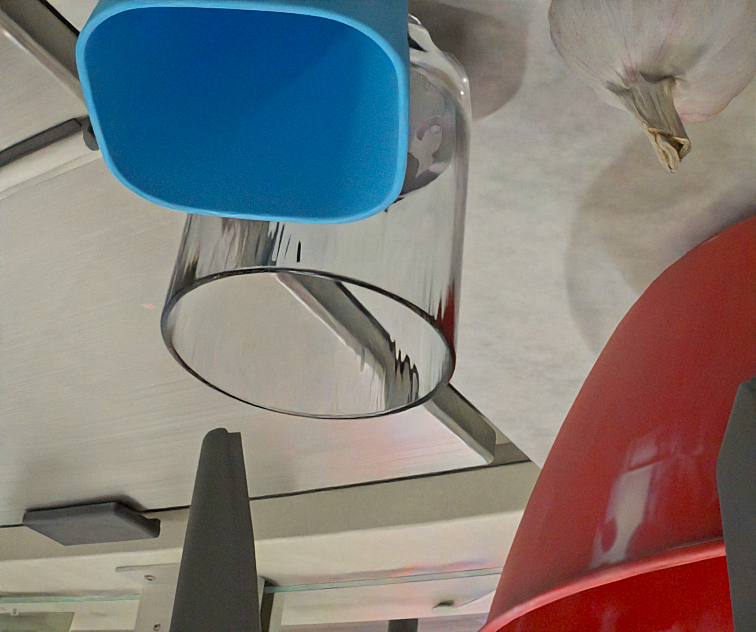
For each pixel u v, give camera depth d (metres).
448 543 0.687
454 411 0.581
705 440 0.270
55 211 0.444
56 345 0.546
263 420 0.594
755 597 0.095
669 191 0.369
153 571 0.801
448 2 0.308
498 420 0.531
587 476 0.303
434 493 0.673
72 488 0.724
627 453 0.291
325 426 0.592
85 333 0.532
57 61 0.371
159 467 0.670
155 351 0.540
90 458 0.672
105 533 0.764
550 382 0.493
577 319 0.446
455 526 0.660
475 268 0.422
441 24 0.315
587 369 0.480
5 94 0.382
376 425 0.584
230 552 0.077
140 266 0.474
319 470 0.645
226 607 0.072
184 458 0.653
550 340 0.462
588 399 0.338
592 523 0.285
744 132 0.339
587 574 0.270
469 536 0.673
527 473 0.644
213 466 0.084
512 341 0.466
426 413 0.566
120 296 0.498
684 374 0.295
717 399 0.277
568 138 0.352
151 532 0.753
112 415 0.612
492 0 0.305
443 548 0.696
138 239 0.456
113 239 0.458
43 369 0.572
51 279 0.491
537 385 0.497
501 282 0.429
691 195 0.369
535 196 0.380
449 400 0.578
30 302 0.511
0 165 0.420
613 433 0.304
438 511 0.664
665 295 0.340
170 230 0.448
